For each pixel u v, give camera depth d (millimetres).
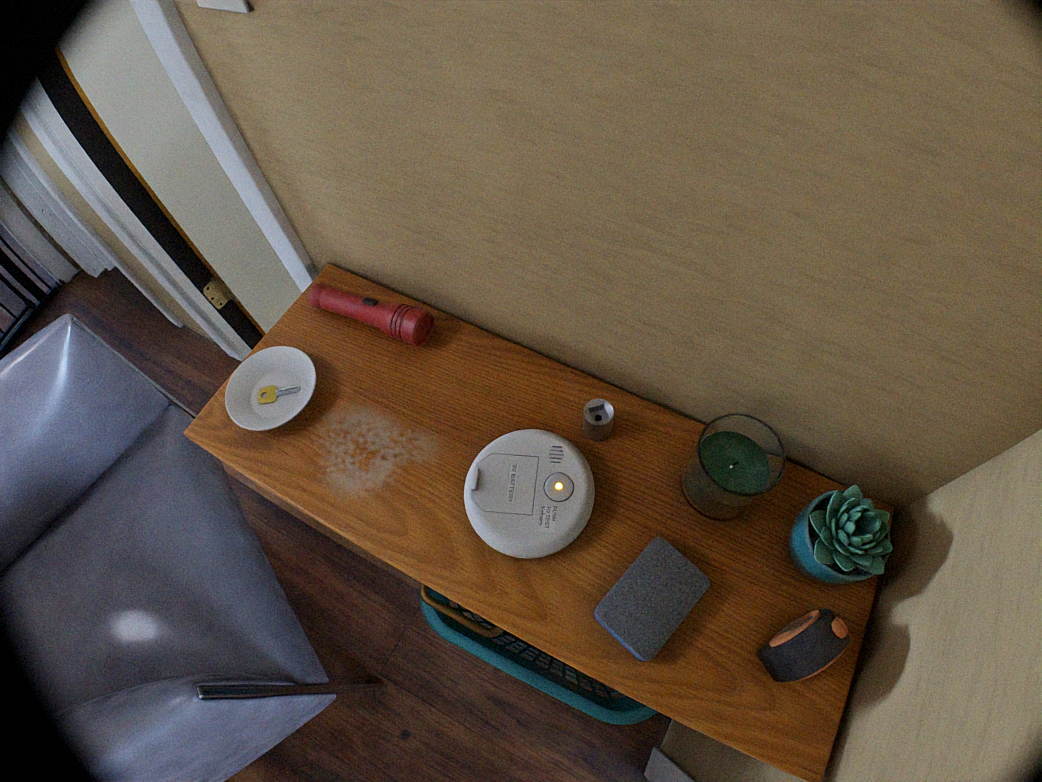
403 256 609
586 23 290
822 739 438
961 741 299
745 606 495
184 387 1528
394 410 597
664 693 460
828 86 257
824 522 461
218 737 615
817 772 425
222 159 590
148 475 902
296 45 404
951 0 197
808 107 271
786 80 265
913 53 224
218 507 936
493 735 1108
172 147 1050
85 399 817
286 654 811
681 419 590
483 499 511
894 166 273
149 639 752
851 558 443
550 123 362
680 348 504
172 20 425
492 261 533
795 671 421
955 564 405
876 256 325
